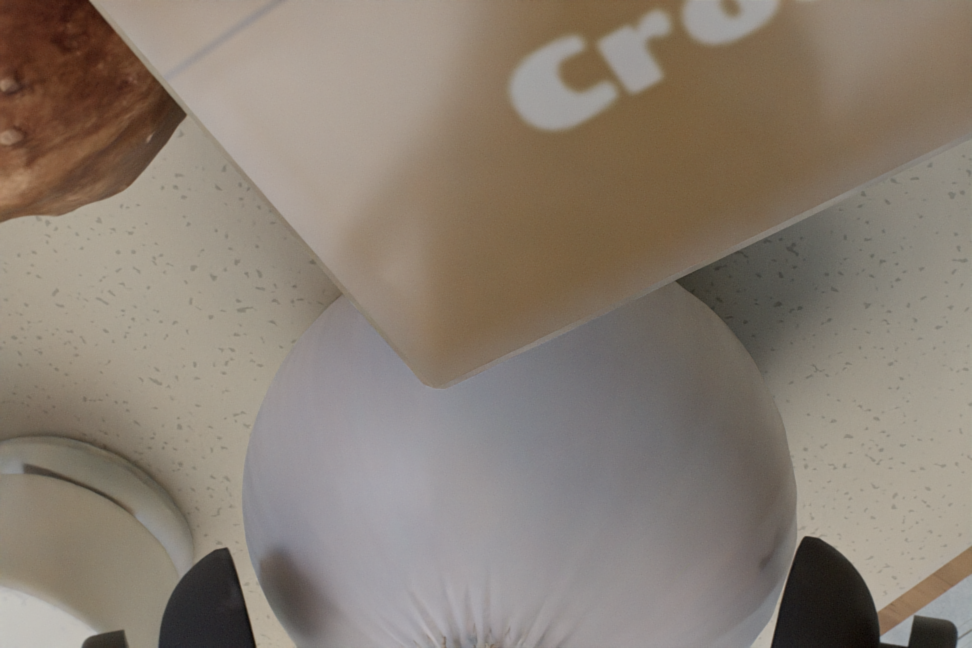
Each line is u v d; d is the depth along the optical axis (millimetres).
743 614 182
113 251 225
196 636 162
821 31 72
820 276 215
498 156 80
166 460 257
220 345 236
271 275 225
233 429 249
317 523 173
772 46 73
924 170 201
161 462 257
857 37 72
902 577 259
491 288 86
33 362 244
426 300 87
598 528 164
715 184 79
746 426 178
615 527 165
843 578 167
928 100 74
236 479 258
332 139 80
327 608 175
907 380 227
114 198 218
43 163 150
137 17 76
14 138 144
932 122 75
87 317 235
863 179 78
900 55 73
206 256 224
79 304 233
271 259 223
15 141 145
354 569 170
